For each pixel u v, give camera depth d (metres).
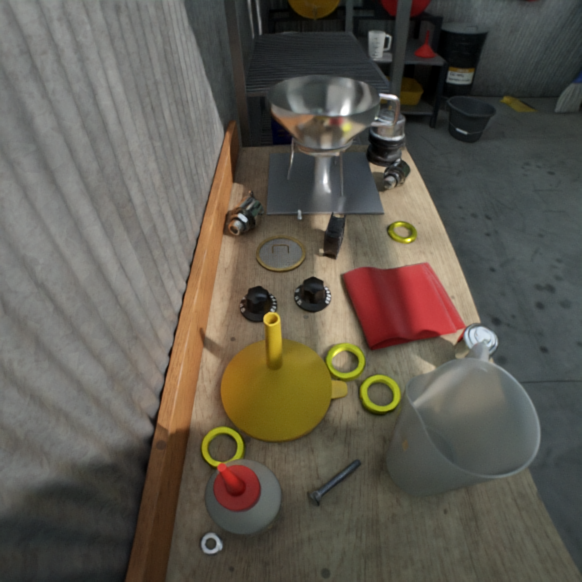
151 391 0.387
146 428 0.369
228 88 0.891
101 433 0.281
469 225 1.682
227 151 0.766
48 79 0.209
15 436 0.180
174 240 0.485
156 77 0.403
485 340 0.406
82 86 0.246
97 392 0.282
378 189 0.752
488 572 0.302
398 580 0.308
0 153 0.168
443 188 1.905
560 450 0.942
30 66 0.184
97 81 0.269
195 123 0.576
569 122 2.345
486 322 1.301
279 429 0.421
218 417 0.464
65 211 0.233
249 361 0.458
